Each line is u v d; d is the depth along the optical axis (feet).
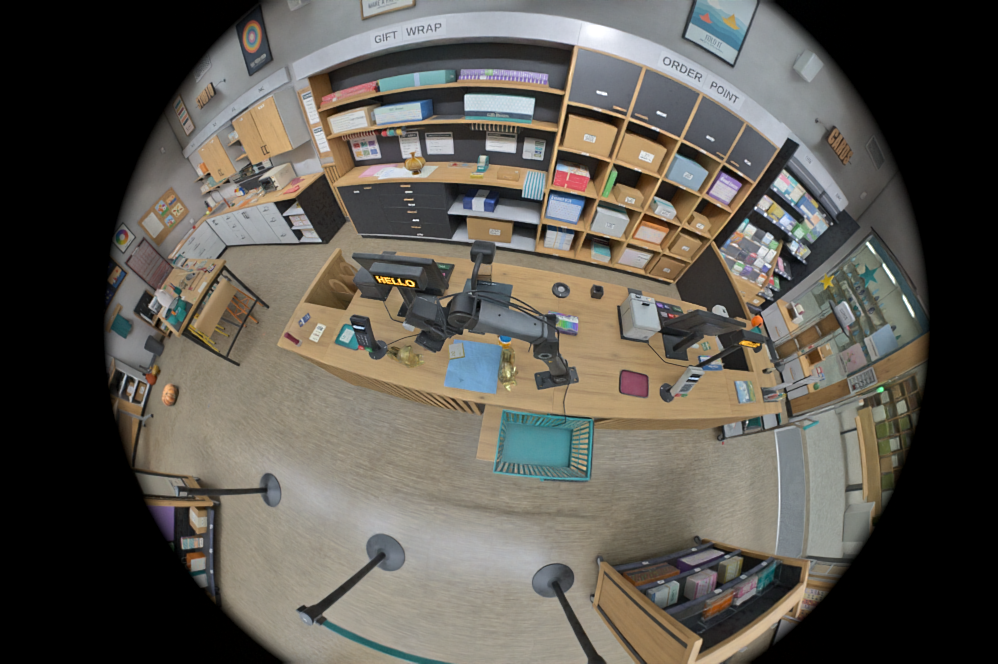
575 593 3.139
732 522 3.784
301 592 1.833
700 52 2.166
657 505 4.393
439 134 5.616
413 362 2.833
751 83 2.130
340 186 5.938
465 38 2.626
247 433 3.827
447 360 3.046
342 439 4.601
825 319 3.082
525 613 2.802
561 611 2.836
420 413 5.307
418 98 4.512
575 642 2.206
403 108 4.234
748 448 5.112
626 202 5.837
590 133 4.326
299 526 3.011
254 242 7.595
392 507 3.981
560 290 3.797
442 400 3.759
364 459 4.466
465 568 3.417
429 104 4.552
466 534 3.903
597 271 8.451
